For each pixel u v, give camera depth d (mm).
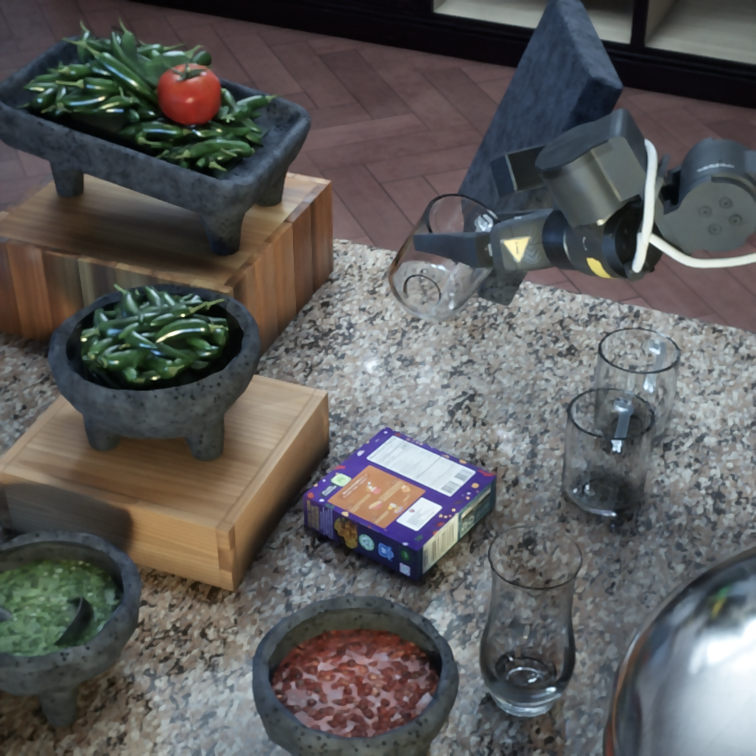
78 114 1497
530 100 1419
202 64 1547
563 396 1508
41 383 1531
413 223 3671
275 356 1570
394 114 4194
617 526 1342
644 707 867
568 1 1436
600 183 1030
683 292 3398
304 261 1623
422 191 3810
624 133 1015
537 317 1631
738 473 1404
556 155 1044
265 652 1084
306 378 1536
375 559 1303
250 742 1135
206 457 1307
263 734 1142
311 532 1337
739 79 4182
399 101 4266
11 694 1177
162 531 1264
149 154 1482
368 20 4583
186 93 1456
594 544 1322
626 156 1018
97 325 1295
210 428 1288
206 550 1256
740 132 4089
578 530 1337
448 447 1439
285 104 1572
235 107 1506
